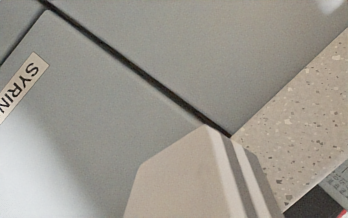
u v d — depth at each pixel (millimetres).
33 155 218
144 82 191
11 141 229
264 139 137
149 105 186
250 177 53
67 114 211
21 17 241
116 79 198
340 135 126
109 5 208
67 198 202
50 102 218
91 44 211
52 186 208
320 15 154
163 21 190
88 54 210
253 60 165
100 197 192
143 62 192
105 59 204
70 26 222
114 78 199
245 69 166
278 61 160
